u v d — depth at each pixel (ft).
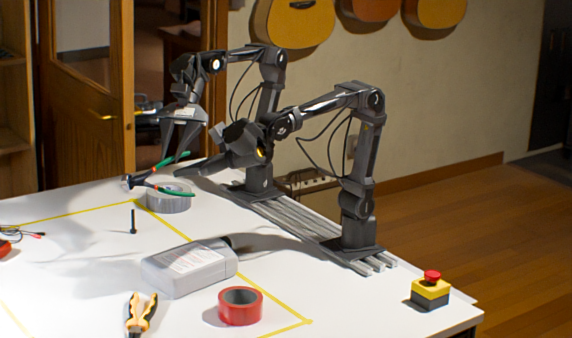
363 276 7.366
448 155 17.559
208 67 7.617
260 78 14.232
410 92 16.362
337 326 6.598
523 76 18.231
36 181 11.351
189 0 31.220
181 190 8.582
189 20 31.342
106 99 10.070
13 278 7.055
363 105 7.083
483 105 17.733
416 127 16.751
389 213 15.990
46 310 6.614
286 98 14.676
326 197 14.620
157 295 6.800
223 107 13.918
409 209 16.196
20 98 11.185
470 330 6.882
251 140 6.579
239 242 7.882
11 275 7.101
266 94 8.538
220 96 13.819
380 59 15.654
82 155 11.146
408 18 15.357
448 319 6.743
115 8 9.448
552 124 19.220
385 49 15.650
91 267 7.308
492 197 16.892
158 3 34.281
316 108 6.883
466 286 13.471
